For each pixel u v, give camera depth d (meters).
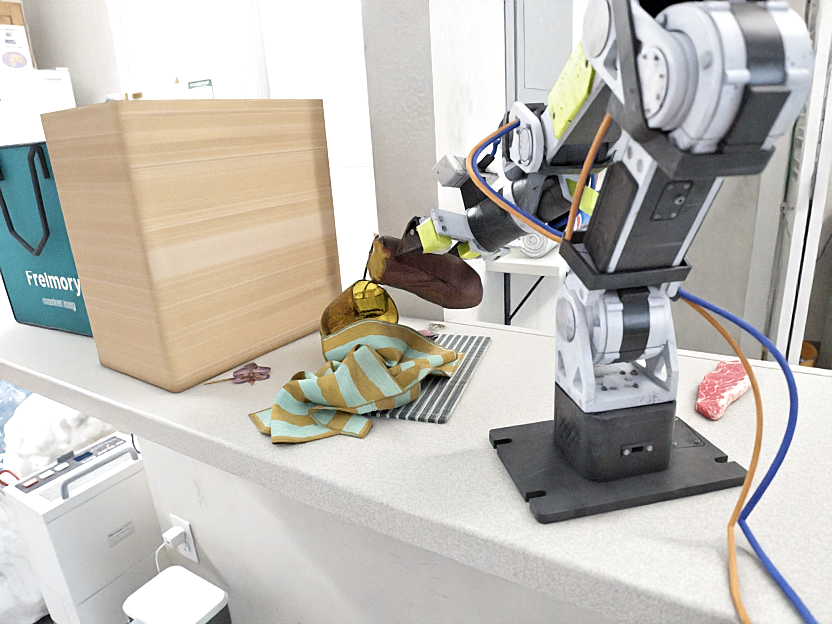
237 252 0.706
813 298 2.699
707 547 0.377
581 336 0.423
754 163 0.302
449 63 0.777
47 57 3.678
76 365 0.767
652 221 0.362
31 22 3.661
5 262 0.933
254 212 0.720
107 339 0.725
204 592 1.112
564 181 0.522
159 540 1.456
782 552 0.367
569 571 0.374
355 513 0.474
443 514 0.429
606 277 0.393
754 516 0.402
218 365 0.704
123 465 1.361
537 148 0.469
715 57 0.261
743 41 0.262
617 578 0.358
